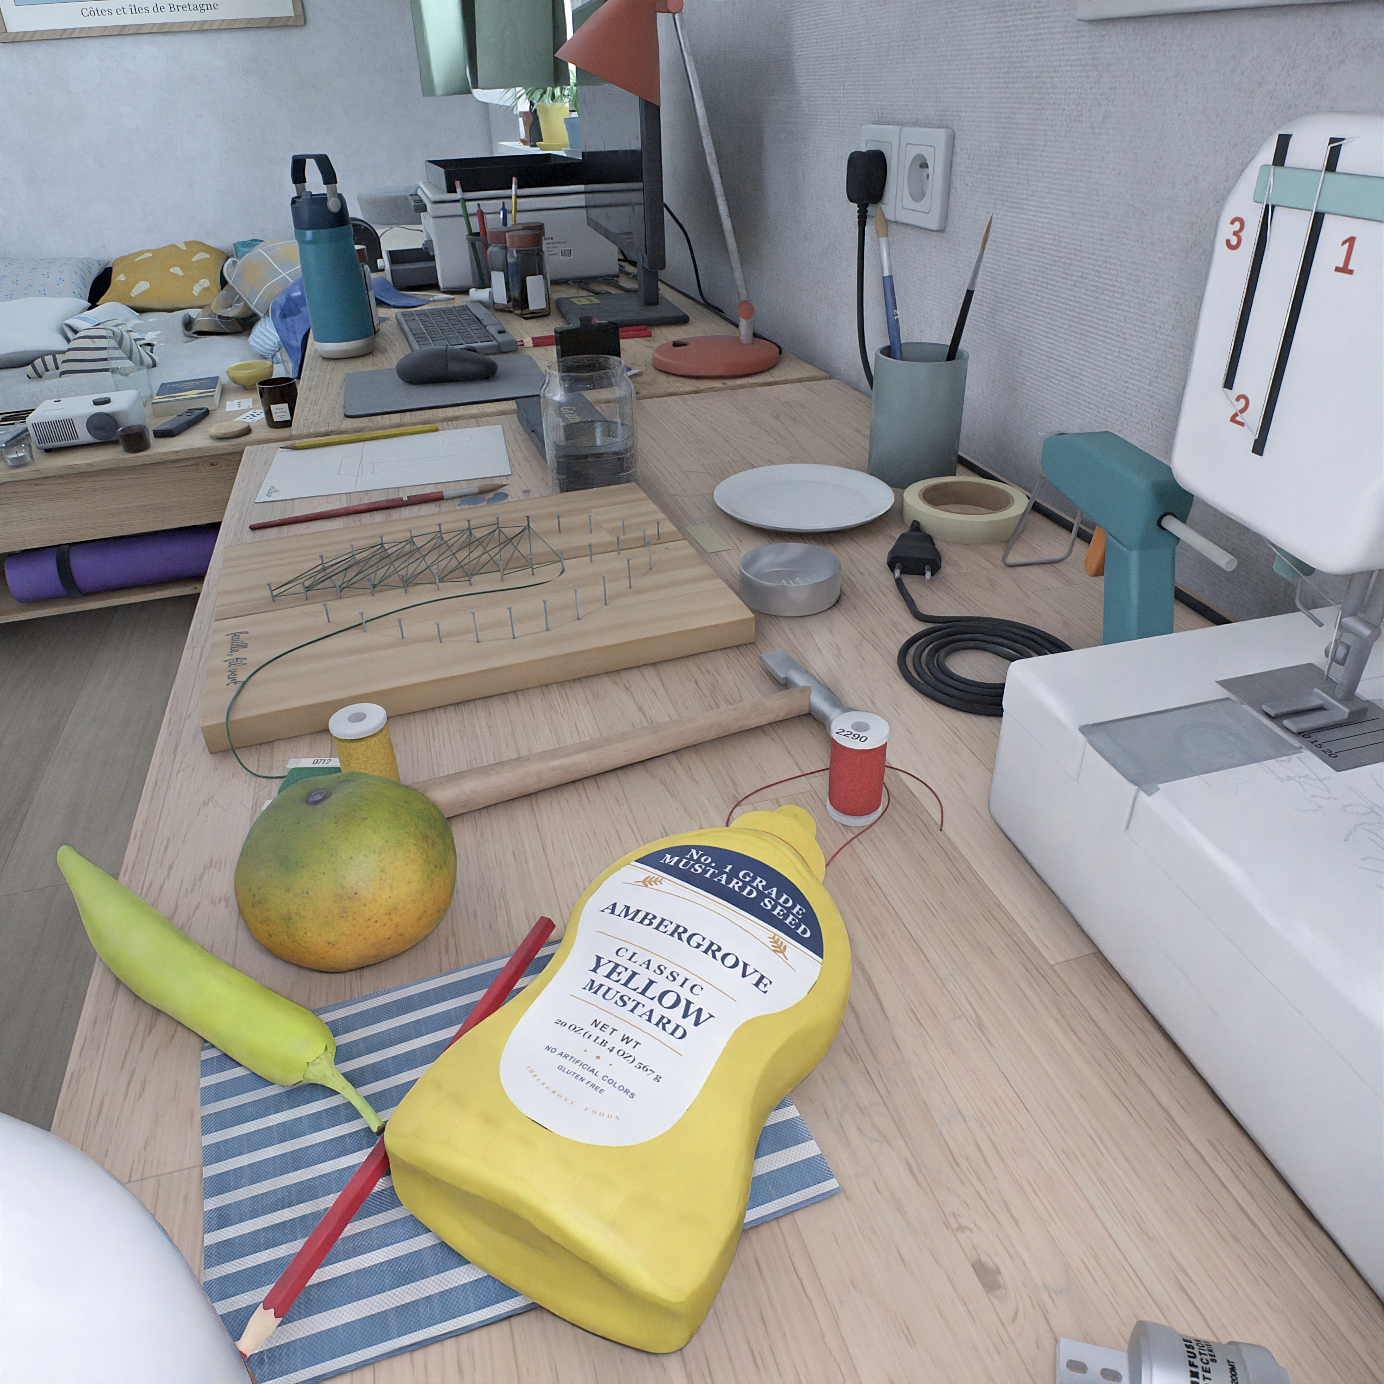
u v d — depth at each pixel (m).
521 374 1.104
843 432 0.904
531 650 0.533
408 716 0.513
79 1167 0.108
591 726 0.501
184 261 3.308
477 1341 0.253
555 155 1.793
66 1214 0.098
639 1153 0.241
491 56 1.709
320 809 0.345
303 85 3.347
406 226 3.535
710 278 1.463
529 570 0.621
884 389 0.747
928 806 0.439
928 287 0.880
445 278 1.570
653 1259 0.224
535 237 1.332
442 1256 0.271
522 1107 0.247
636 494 0.730
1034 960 0.361
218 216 3.470
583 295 1.541
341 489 0.808
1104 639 0.548
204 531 2.104
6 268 3.160
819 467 0.788
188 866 0.416
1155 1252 0.267
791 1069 0.290
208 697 0.500
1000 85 0.725
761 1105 0.273
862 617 0.594
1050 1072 0.319
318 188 3.522
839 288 1.054
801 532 0.687
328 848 0.333
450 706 0.520
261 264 2.722
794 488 0.771
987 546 0.678
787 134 1.108
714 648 0.562
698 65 1.345
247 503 0.790
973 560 0.659
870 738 0.407
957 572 0.644
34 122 3.163
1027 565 0.651
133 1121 0.310
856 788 0.418
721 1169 0.246
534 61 1.714
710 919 0.308
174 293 3.219
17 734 1.844
